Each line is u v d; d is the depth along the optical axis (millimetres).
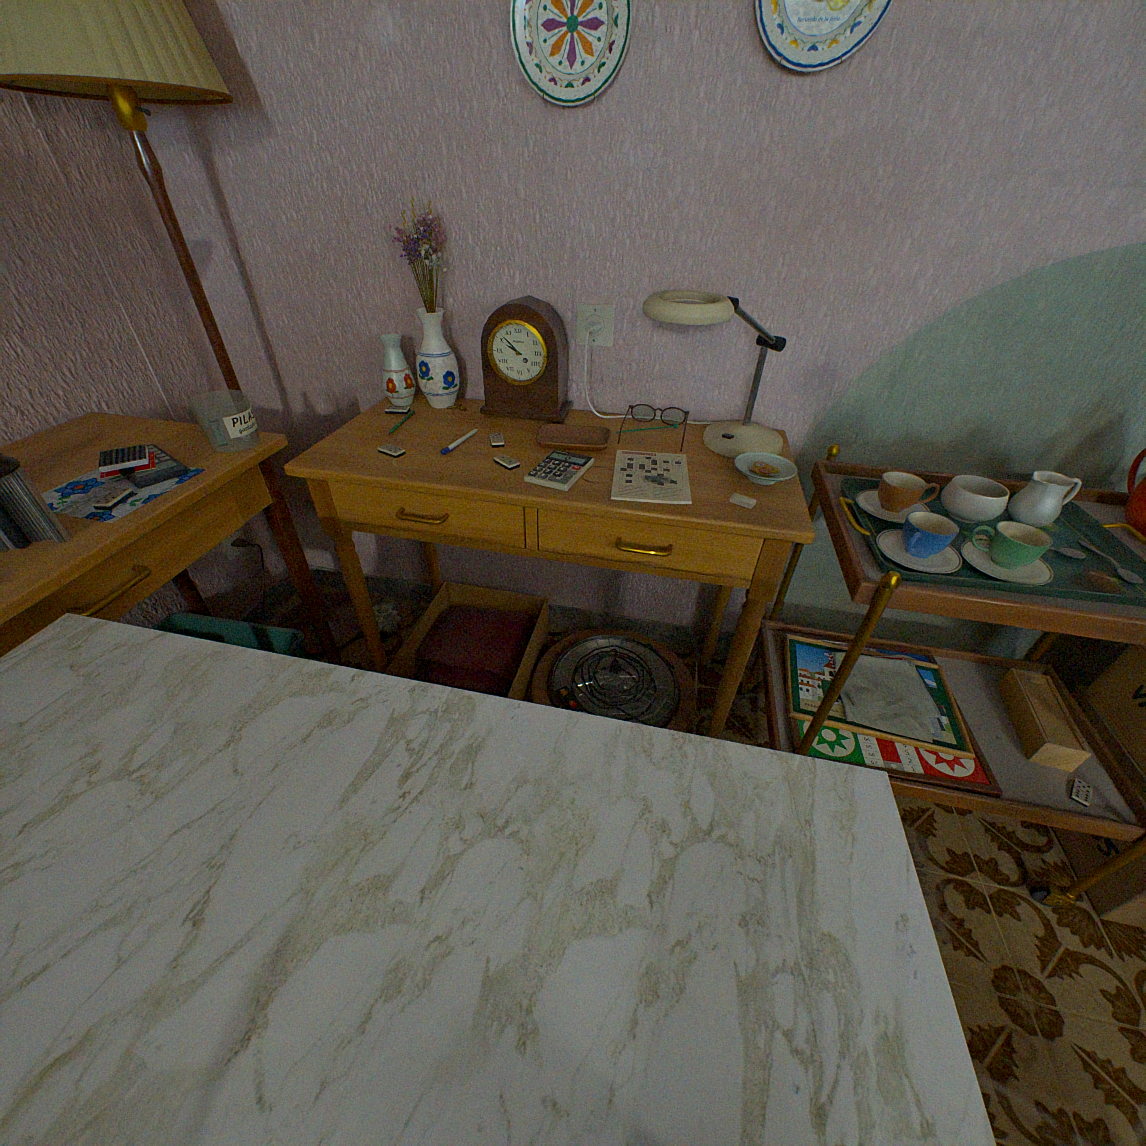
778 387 1098
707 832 381
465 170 986
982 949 980
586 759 427
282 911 335
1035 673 1097
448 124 949
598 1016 297
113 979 306
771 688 1100
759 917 338
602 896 346
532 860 363
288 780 407
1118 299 894
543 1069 279
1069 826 902
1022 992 929
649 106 875
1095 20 721
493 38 866
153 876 350
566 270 1052
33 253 941
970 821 1176
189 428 997
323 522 1040
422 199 1031
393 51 904
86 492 795
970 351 985
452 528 975
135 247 1109
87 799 392
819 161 870
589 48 843
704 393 1139
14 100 885
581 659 1423
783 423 1141
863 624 725
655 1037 290
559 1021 295
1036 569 748
